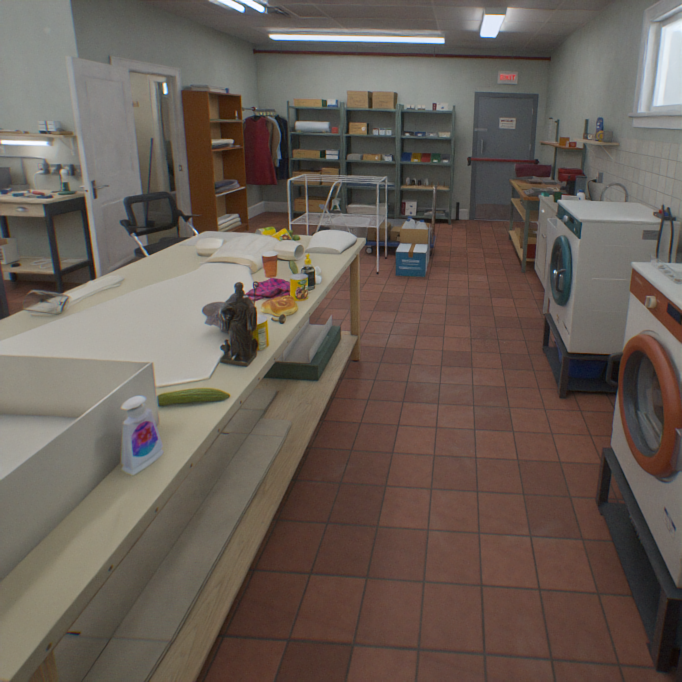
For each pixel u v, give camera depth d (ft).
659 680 4.405
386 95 22.238
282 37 19.654
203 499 5.481
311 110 23.924
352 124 22.707
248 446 6.387
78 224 13.605
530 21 16.211
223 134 20.089
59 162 13.220
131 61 14.512
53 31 12.434
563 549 5.710
